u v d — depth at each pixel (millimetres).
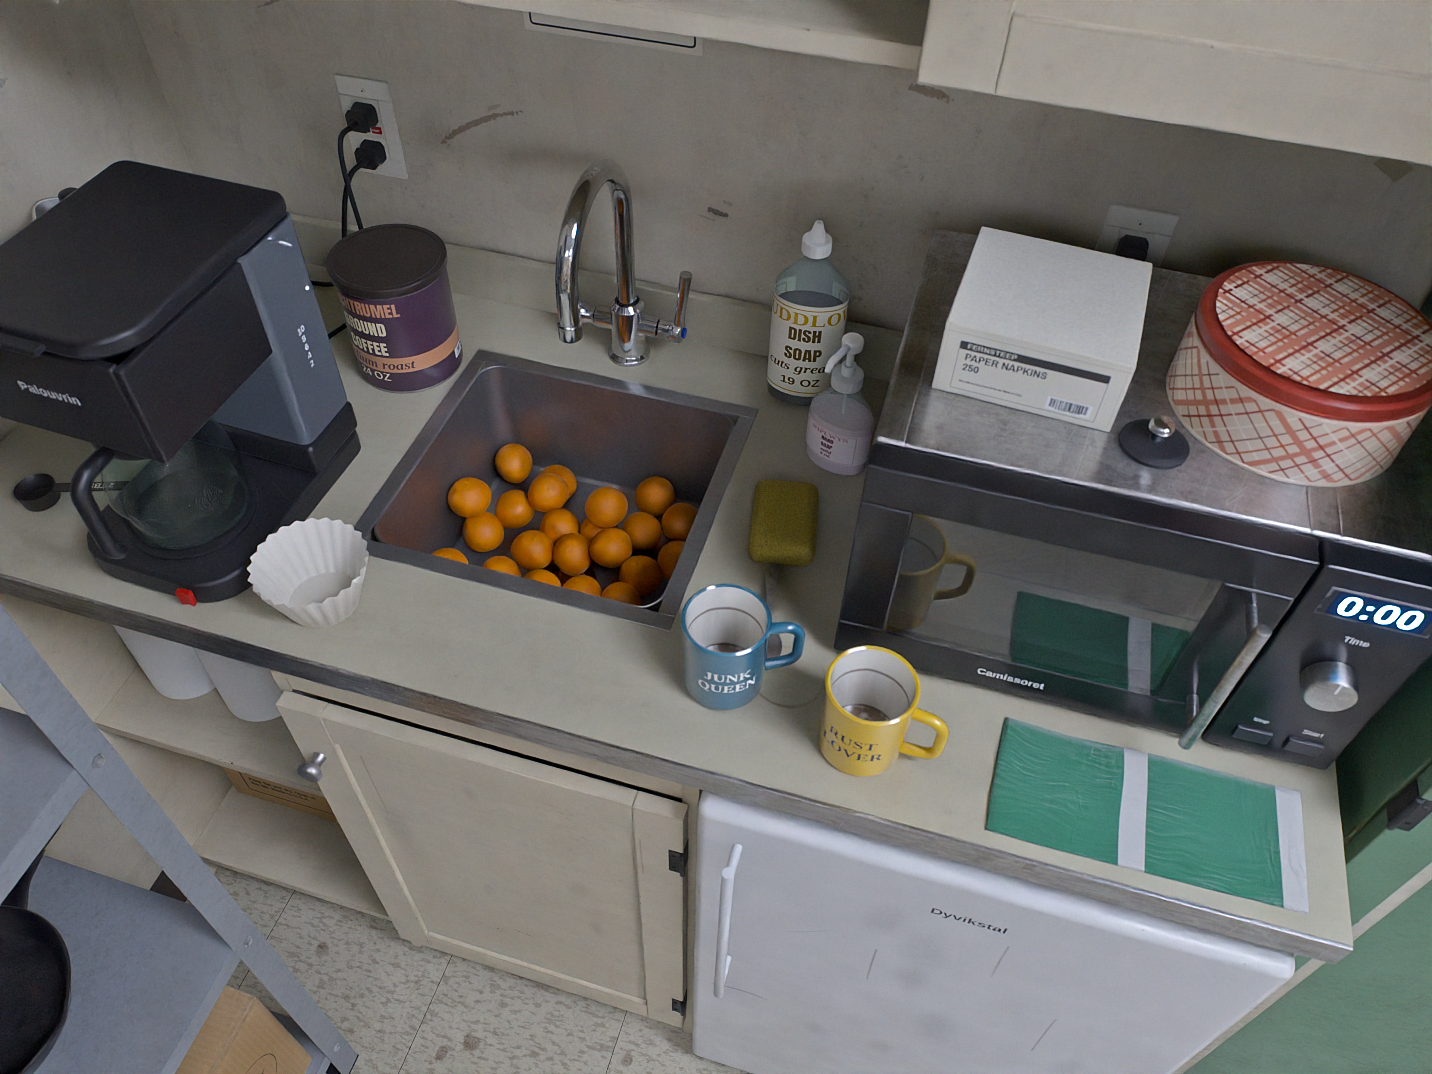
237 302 951
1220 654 888
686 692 1019
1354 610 810
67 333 838
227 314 943
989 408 892
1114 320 860
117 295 871
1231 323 836
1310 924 881
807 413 1284
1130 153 1061
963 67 735
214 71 1306
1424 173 995
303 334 1057
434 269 1202
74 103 1226
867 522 895
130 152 1323
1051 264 910
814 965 1208
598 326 1319
